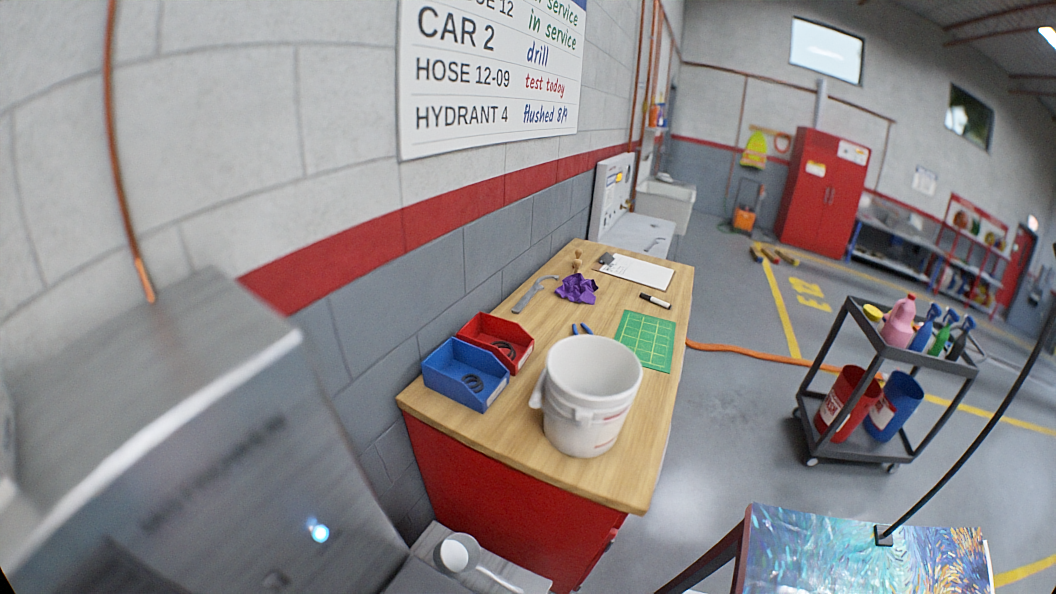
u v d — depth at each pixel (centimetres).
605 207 191.6
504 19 74.0
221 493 17.2
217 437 17.2
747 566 45.7
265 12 28.5
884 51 306.8
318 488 27.3
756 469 148.8
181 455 14.3
